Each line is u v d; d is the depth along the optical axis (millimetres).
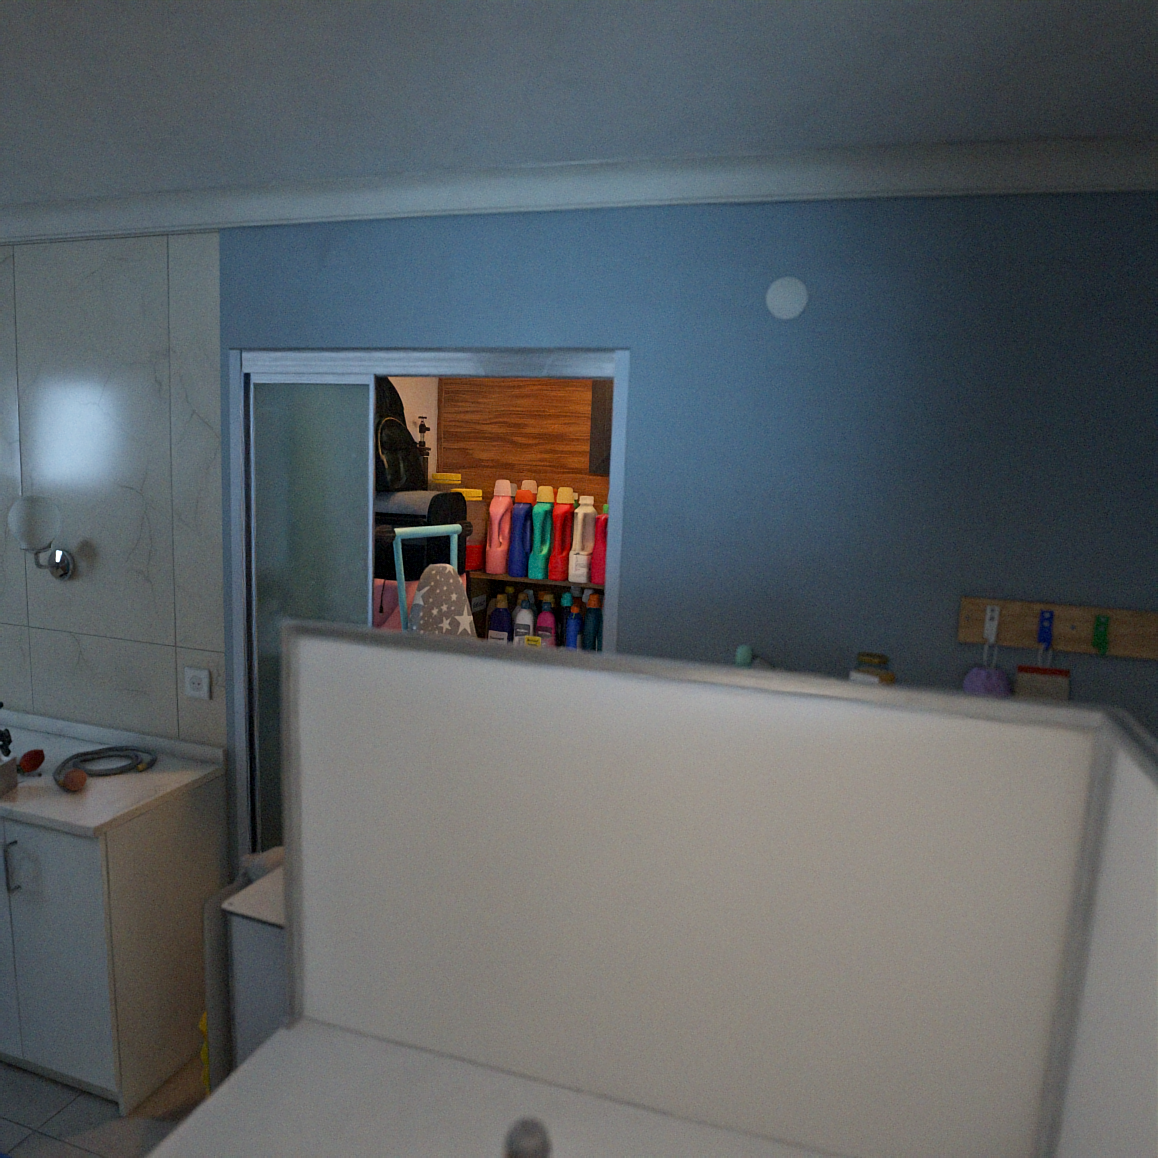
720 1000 1281
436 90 1634
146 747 2709
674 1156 1245
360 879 1447
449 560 2954
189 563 2594
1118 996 966
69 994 2303
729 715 1225
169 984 2468
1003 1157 1183
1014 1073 1165
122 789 2412
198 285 2467
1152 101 1518
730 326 2041
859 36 1349
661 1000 1309
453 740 1361
